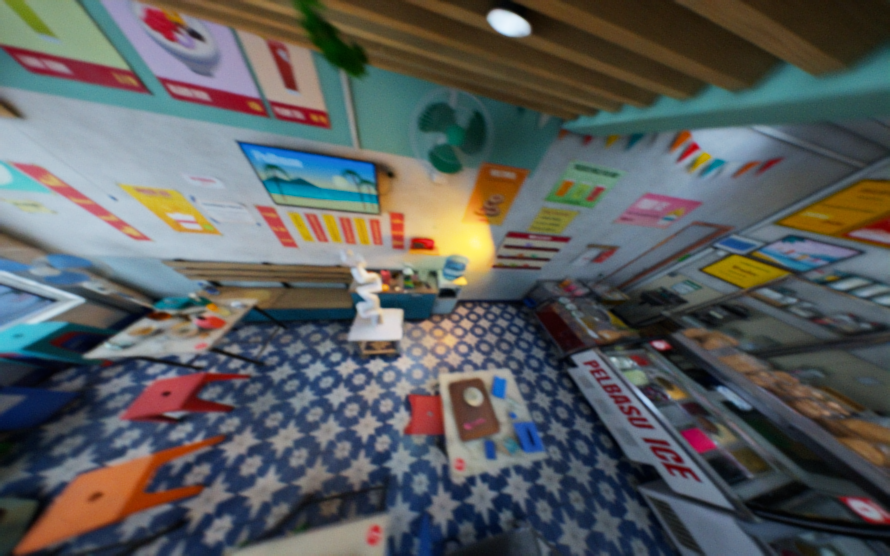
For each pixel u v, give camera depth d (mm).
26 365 1312
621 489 1393
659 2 345
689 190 1571
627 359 1759
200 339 1237
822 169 1538
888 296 1371
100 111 841
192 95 828
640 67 500
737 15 302
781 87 438
